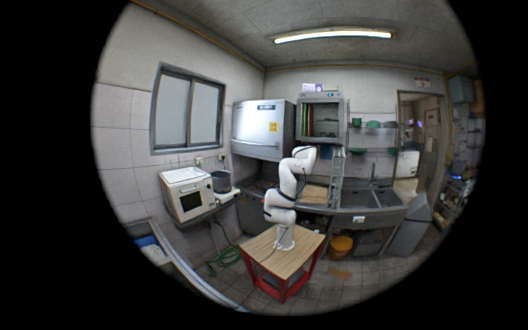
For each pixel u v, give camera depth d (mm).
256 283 450
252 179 1607
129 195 264
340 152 1117
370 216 770
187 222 489
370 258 676
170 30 552
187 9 570
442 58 683
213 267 557
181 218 451
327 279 541
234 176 1345
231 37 1116
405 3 394
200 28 815
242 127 1279
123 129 327
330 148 1484
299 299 308
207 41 930
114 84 235
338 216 878
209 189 739
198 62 890
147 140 505
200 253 609
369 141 1371
